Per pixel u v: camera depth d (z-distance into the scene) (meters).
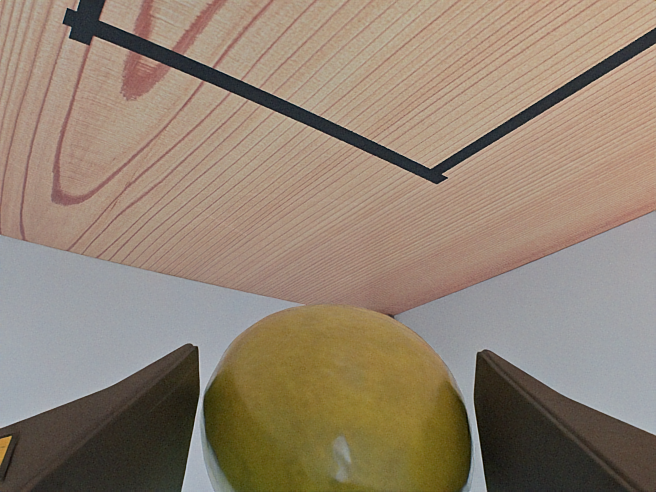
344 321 0.101
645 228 0.582
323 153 0.475
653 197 0.548
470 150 0.470
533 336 0.687
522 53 0.356
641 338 0.554
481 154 0.476
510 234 0.637
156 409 0.080
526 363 0.685
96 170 0.494
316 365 0.088
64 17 0.316
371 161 0.488
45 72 0.364
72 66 0.360
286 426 0.081
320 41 0.349
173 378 0.088
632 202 0.559
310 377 0.086
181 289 0.760
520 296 0.723
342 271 0.747
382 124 0.436
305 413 0.081
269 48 0.354
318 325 0.099
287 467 0.077
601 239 0.633
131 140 0.450
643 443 0.056
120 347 0.672
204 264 0.720
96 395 0.072
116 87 0.385
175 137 0.448
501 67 0.370
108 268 0.703
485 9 0.320
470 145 0.463
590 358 0.605
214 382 0.099
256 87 0.391
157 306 0.727
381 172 0.506
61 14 0.314
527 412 0.074
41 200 0.546
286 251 0.680
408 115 0.425
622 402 0.553
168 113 0.418
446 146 0.465
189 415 0.097
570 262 0.665
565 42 0.343
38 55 0.347
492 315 0.758
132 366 0.672
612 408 0.561
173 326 0.730
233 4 0.317
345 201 0.559
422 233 0.633
